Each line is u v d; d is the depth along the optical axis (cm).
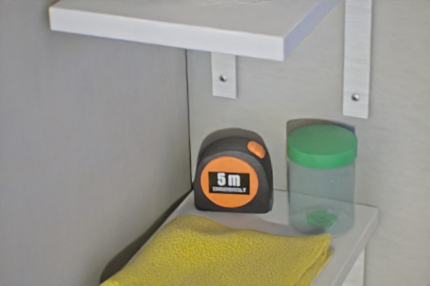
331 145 105.7
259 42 80.8
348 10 105.4
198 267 102.8
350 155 105.3
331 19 107.0
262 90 112.9
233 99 114.6
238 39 81.3
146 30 83.9
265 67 111.7
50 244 93.2
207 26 82.1
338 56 108.2
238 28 81.7
